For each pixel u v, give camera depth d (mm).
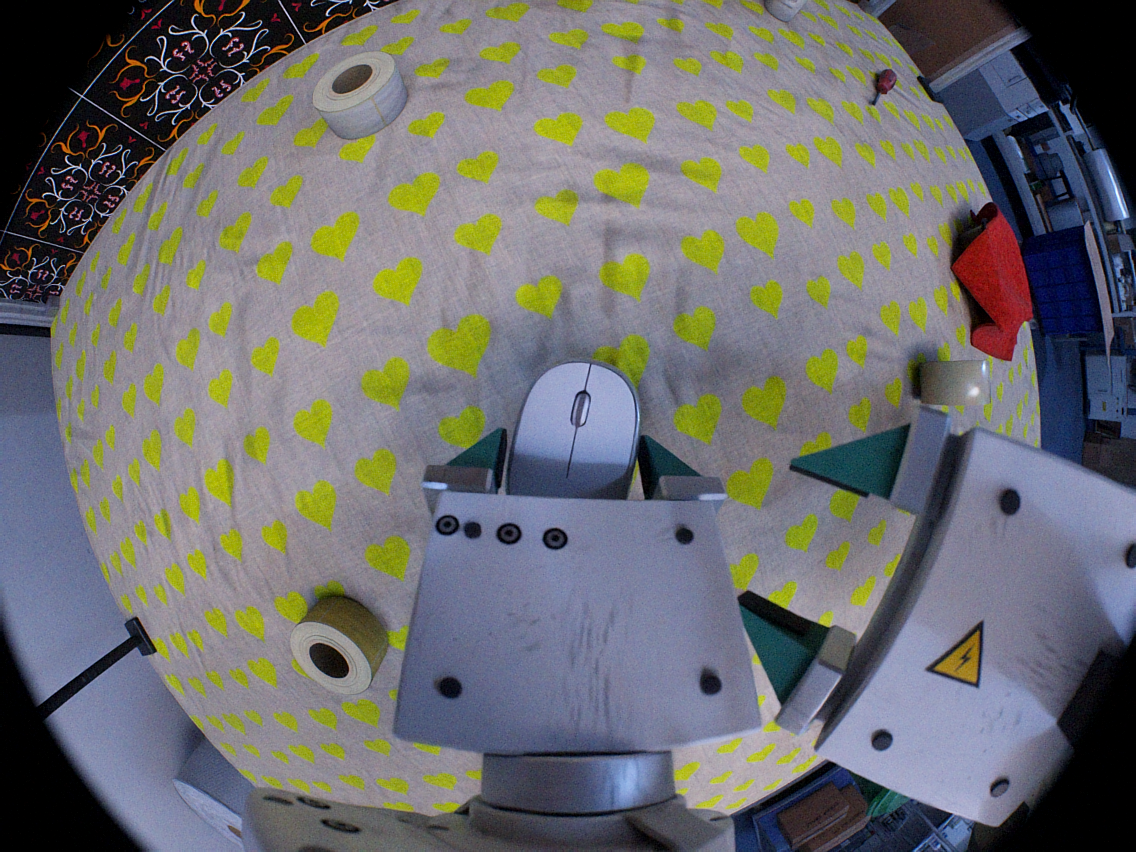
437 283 280
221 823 259
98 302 221
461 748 71
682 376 305
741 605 113
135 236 224
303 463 279
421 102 261
